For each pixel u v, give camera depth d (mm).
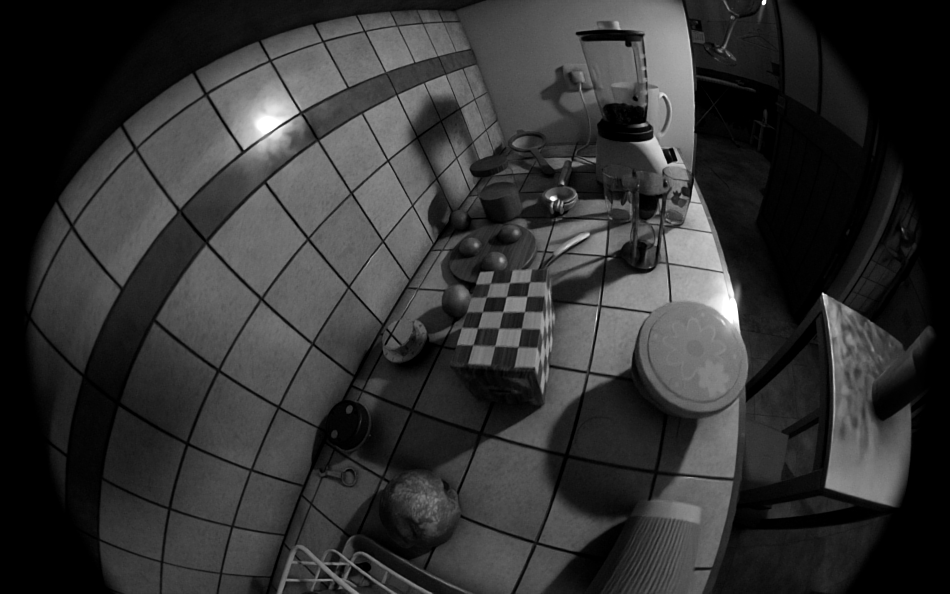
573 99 639
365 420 374
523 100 698
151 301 157
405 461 354
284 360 340
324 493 353
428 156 541
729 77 1471
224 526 220
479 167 505
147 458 138
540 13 416
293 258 333
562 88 619
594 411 320
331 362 418
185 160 154
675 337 257
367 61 325
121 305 120
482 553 258
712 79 1545
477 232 574
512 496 291
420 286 551
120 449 103
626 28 369
